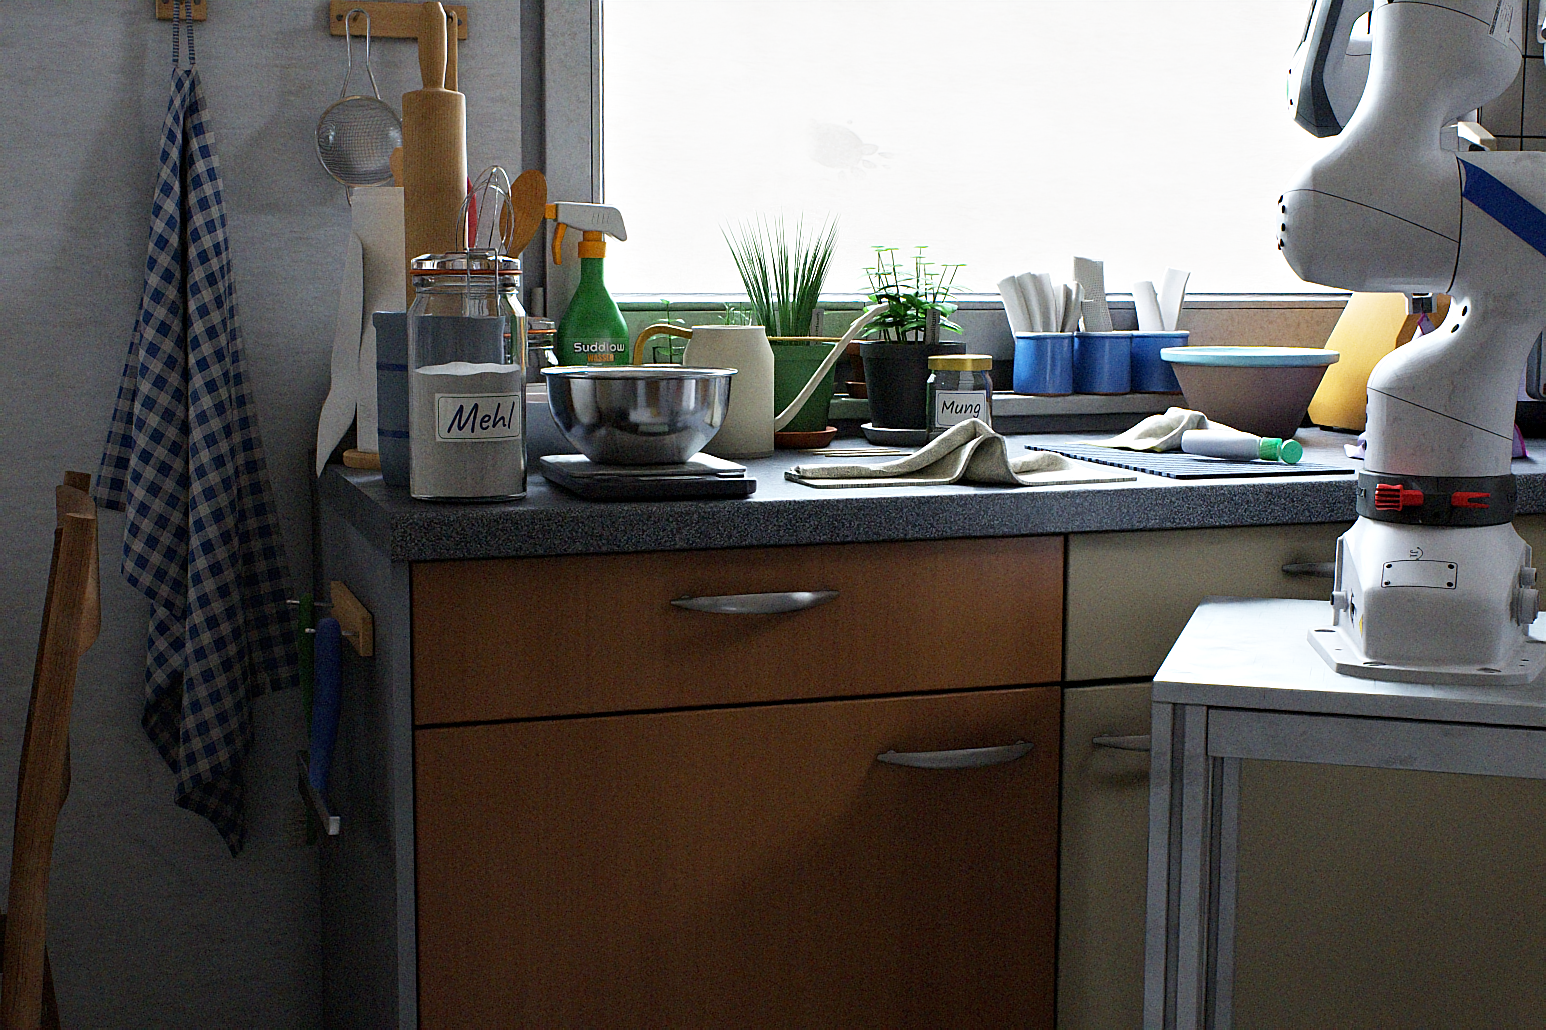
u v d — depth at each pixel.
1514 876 2.117
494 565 1.738
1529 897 2.126
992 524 1.860
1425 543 1.561
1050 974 1.956
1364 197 1.567
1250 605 1.843
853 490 1.868
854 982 1.891
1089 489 1.894
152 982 2.263
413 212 1.897
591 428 1.828
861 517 1.819
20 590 2.171
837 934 1.880
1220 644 1.654
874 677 1.862
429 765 1.740
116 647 2.209
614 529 1.748
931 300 2.523
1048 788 1.932
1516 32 1.588
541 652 1.760
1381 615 1.538
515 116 2.279
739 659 1.818
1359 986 2.071
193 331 2.122
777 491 1.857
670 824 1.815
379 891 1.843
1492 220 1.552
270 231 2.210
